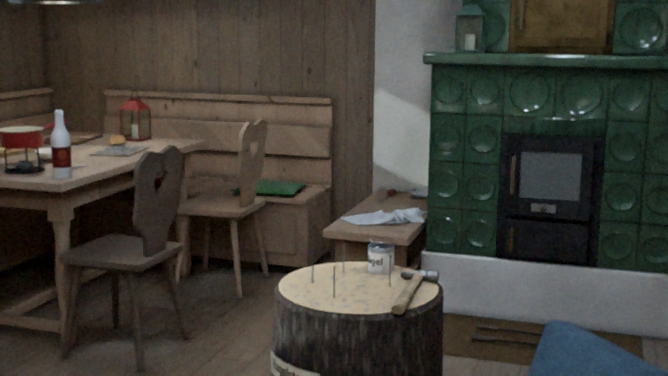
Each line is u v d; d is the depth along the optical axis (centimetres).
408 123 464.8
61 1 373.0
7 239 447.5
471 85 380.2
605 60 355.7
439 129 389.1
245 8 483.1
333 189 487.1
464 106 382.7
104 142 439.9
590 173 367.4
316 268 228.7
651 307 370.9
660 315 370.3
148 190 328.0
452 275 398.2
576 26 369.0
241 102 492.9
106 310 404.8
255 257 464.0
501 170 382.4
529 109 373.8
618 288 374.0
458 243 396.3
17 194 353.7
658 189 362.8
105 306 410.3
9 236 448.9
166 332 377.1
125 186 393.4
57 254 350.5
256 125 422.0
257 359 348.0
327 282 216.7
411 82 459.7
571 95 367.3
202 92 502.6
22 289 435.0
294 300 202.8
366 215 414.5
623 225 369.9
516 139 375.1
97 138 454.0
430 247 401.3
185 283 446.2
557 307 384.7
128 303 414.8
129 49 513.2
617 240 372.9
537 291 386.3
